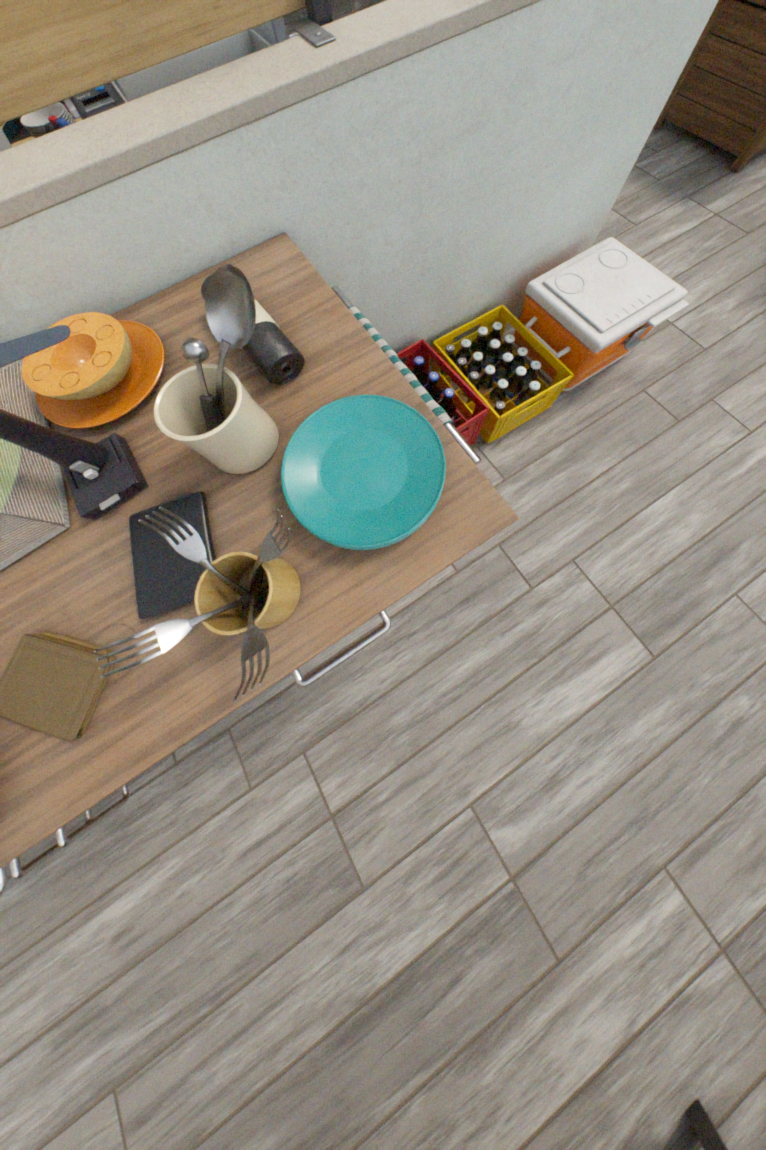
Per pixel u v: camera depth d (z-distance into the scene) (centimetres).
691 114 177.1
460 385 113.6
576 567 112.9
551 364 121.1
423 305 111.0
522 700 100.9
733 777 91.5
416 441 46.3
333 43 54.8
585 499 120.7
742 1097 73.1
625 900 84.8
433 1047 78.4
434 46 58.5
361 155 65.8
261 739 102.0
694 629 104.3
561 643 105.6
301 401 54.0
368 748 99.4
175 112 50.6
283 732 102.3
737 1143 71.0
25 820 37.2
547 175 95.2
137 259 59.8
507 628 108.0
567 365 124.0
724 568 109.7
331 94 56.1
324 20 57.7
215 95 51.6
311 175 64.0
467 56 62.2
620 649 103.8
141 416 55.1
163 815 97.2
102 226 53.9
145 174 51.9
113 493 47.6
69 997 85.5
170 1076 79.6
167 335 60.9
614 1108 73.6
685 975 79.7
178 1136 76.4
